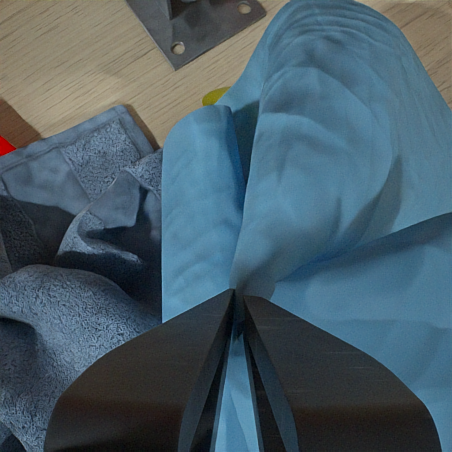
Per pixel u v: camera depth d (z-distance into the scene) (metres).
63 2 0.330
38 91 0.317
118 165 0.299
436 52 0.313
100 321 0.217
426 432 0.067
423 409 0.069
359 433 0.067
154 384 0.078
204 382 0.090
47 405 0.208
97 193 0.295
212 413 0.111
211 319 0.113
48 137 0.296
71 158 0.297
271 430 0.107
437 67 0.310
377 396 0.073
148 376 0.081
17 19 0.328
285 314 0.115
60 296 0.222
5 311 0.230
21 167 0.286
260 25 0.321
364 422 0.068
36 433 0.203
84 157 0.299
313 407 0.071
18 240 0.291
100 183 0.297
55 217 0.292
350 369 0.083
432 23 0.317
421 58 0.312
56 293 0.223
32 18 0.328
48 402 0.209
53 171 0.293
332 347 0.093
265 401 0.113
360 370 0.082
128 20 0.325
